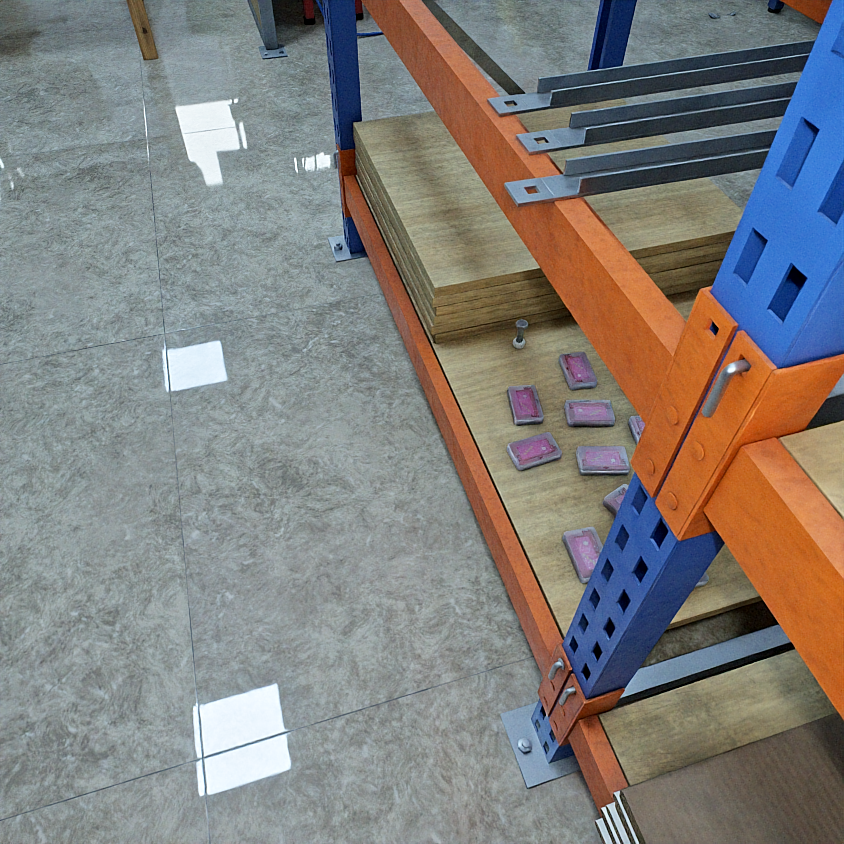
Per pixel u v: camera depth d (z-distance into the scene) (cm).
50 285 142.6
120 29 230.3
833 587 30.4
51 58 214.9
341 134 129.2
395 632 94.5
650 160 51.6
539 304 104.7
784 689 71.0
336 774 82.9
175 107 194.3
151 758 83.9
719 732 68.2
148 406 121.1
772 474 33.3
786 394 32.1
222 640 93.6
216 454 114.3
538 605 76.8
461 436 92.5
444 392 97.7
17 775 82.6
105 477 111.1
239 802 80.9
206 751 84.5
